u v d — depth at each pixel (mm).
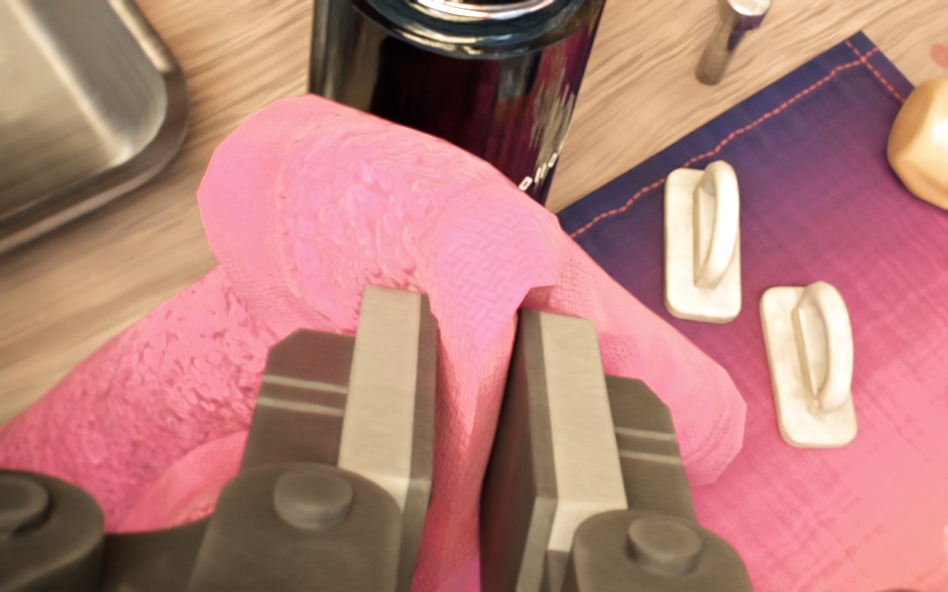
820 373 396
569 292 163
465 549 148
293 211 160
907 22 479
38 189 386
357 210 155
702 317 406
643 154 433
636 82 445
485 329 139
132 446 216
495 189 151
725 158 436
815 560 383
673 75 449
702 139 438
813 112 451
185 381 201
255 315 185
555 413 131
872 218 438
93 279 379
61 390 234
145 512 195
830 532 388
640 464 135
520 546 123
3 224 351
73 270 379
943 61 474
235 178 165
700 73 447
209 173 168
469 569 161
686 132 440
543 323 147
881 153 450
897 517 394
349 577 102
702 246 407
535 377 137
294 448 126
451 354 142
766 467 393
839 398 387
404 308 144
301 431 129
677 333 213
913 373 416
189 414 205
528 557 120
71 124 397
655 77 447
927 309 427
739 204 430
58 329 371
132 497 226
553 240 151
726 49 435
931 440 407
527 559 120
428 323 142
